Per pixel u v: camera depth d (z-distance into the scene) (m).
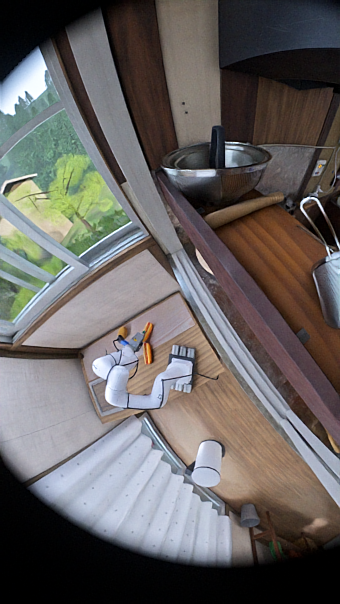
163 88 0.128
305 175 0.687
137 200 0.337
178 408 0.995
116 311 0.684
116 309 0.670
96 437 0.311
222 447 0.763
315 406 0.108
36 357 0.305
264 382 0.361
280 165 0.530
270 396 0.335
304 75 0.102
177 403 1.023
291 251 0.237
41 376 0.273
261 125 0.318
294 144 0.447
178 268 0.567
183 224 0.280
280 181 0.632
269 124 0.323
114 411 0.489
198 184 0.198
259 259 0.228
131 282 0.596
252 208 0.266
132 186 0.281
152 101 0.144
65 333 0.471
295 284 0.205
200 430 0.876
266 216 0.282
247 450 0.743
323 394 0.085
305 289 0.201
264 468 0.588
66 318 0.422
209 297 0.506
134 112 0.145
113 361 0.384
